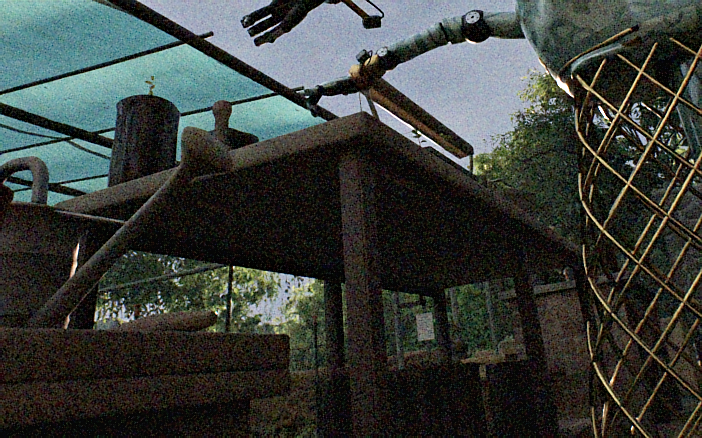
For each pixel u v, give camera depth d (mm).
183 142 784
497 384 1620
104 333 560
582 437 1831
